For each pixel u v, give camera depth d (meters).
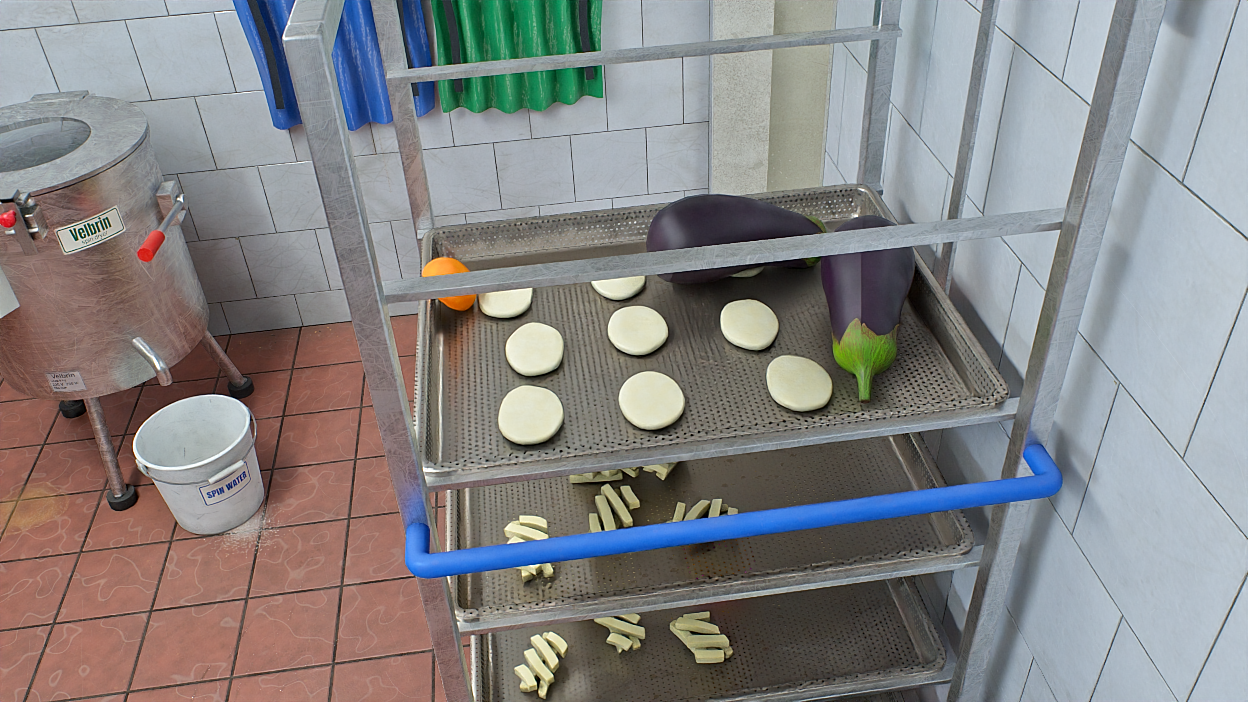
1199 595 0.860
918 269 1.207
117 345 2.267
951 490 0.960
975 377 1.077
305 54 0.688
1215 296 0.796
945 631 1.459
